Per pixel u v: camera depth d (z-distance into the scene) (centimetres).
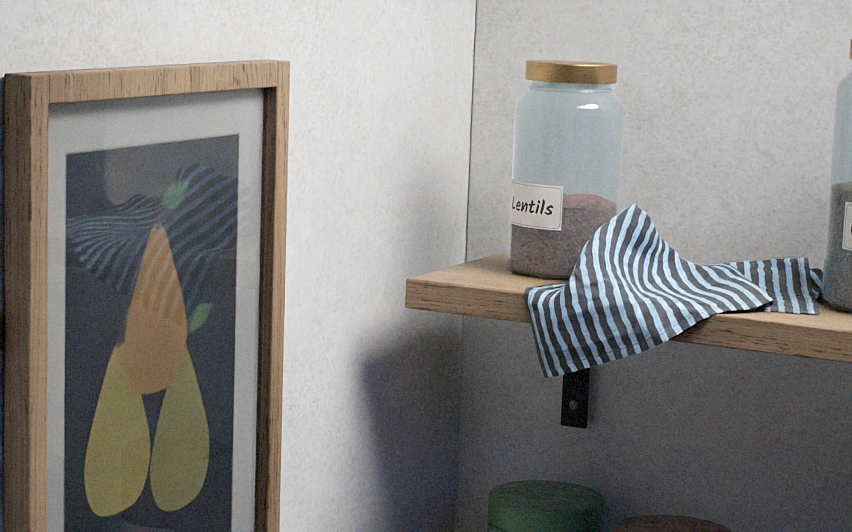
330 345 150.2
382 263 157.1
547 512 156.8
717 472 163.4
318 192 146.1
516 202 153.1
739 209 160.0
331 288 149.5
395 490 163.6
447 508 173.9
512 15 167.1
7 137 110.6
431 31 161.2
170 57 126.0
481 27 168.6
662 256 148.2
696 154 161.1
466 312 147.9
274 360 138.0
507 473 172.4
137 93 119.2
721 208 160.6
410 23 157.5
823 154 156.3
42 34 113.4
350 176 150.5
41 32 113.3
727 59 159.0
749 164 159.1
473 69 169.7
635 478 166.9
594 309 141.3
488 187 170.0
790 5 156.1
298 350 145.6
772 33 157.0
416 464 166.9
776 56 157.1
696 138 160.9
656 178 162.9
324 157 146.4
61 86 112.0
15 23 111.0
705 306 139.9
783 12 156.4
